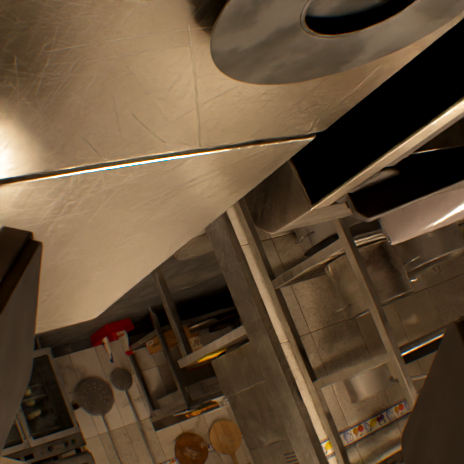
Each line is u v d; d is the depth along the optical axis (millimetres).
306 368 2797
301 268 2720
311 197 598
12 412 120
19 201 401
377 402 2975
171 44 302
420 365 3181
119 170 419
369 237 2578
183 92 353
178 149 425
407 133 508
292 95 412
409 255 2964
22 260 115
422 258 2929
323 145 576
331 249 2578
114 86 318
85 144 365
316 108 447
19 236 119
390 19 331
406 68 497
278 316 2885
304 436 2757
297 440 2795
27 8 235
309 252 2984
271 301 2896
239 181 534
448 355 126
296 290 2982
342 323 3040
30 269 117
